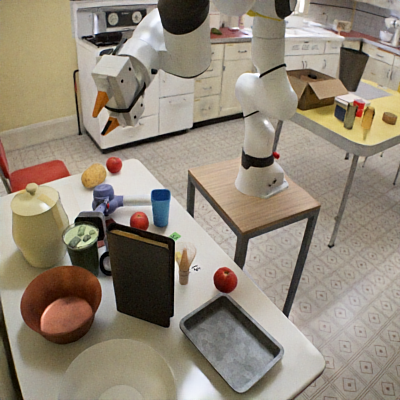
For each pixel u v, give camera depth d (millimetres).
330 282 2049
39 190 876
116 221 1101
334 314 1852
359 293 1981
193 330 792
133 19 3234
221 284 857
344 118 2061
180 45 627
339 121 2080
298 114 2131
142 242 679
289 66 4064
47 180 1616
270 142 1198
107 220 1091
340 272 2121
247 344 767
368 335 1736
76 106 3361
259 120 1193
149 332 782
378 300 1937
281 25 980
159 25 673
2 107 2977
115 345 681
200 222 2460
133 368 684
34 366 682
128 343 682
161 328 793
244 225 1138
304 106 2156
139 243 683
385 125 2113
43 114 3253
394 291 1996
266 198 1270
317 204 1262
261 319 828
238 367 720
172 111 3328
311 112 2165
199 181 1342
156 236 701
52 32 2942
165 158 3189
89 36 2995
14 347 712
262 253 2235
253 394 672
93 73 588
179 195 2717
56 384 656
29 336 740
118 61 592
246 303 867
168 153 3272
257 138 1182
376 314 1851
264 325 814
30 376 662
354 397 1452
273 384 691
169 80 3148
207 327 800
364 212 2675
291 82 2167
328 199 2796
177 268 953
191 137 3586
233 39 3383
